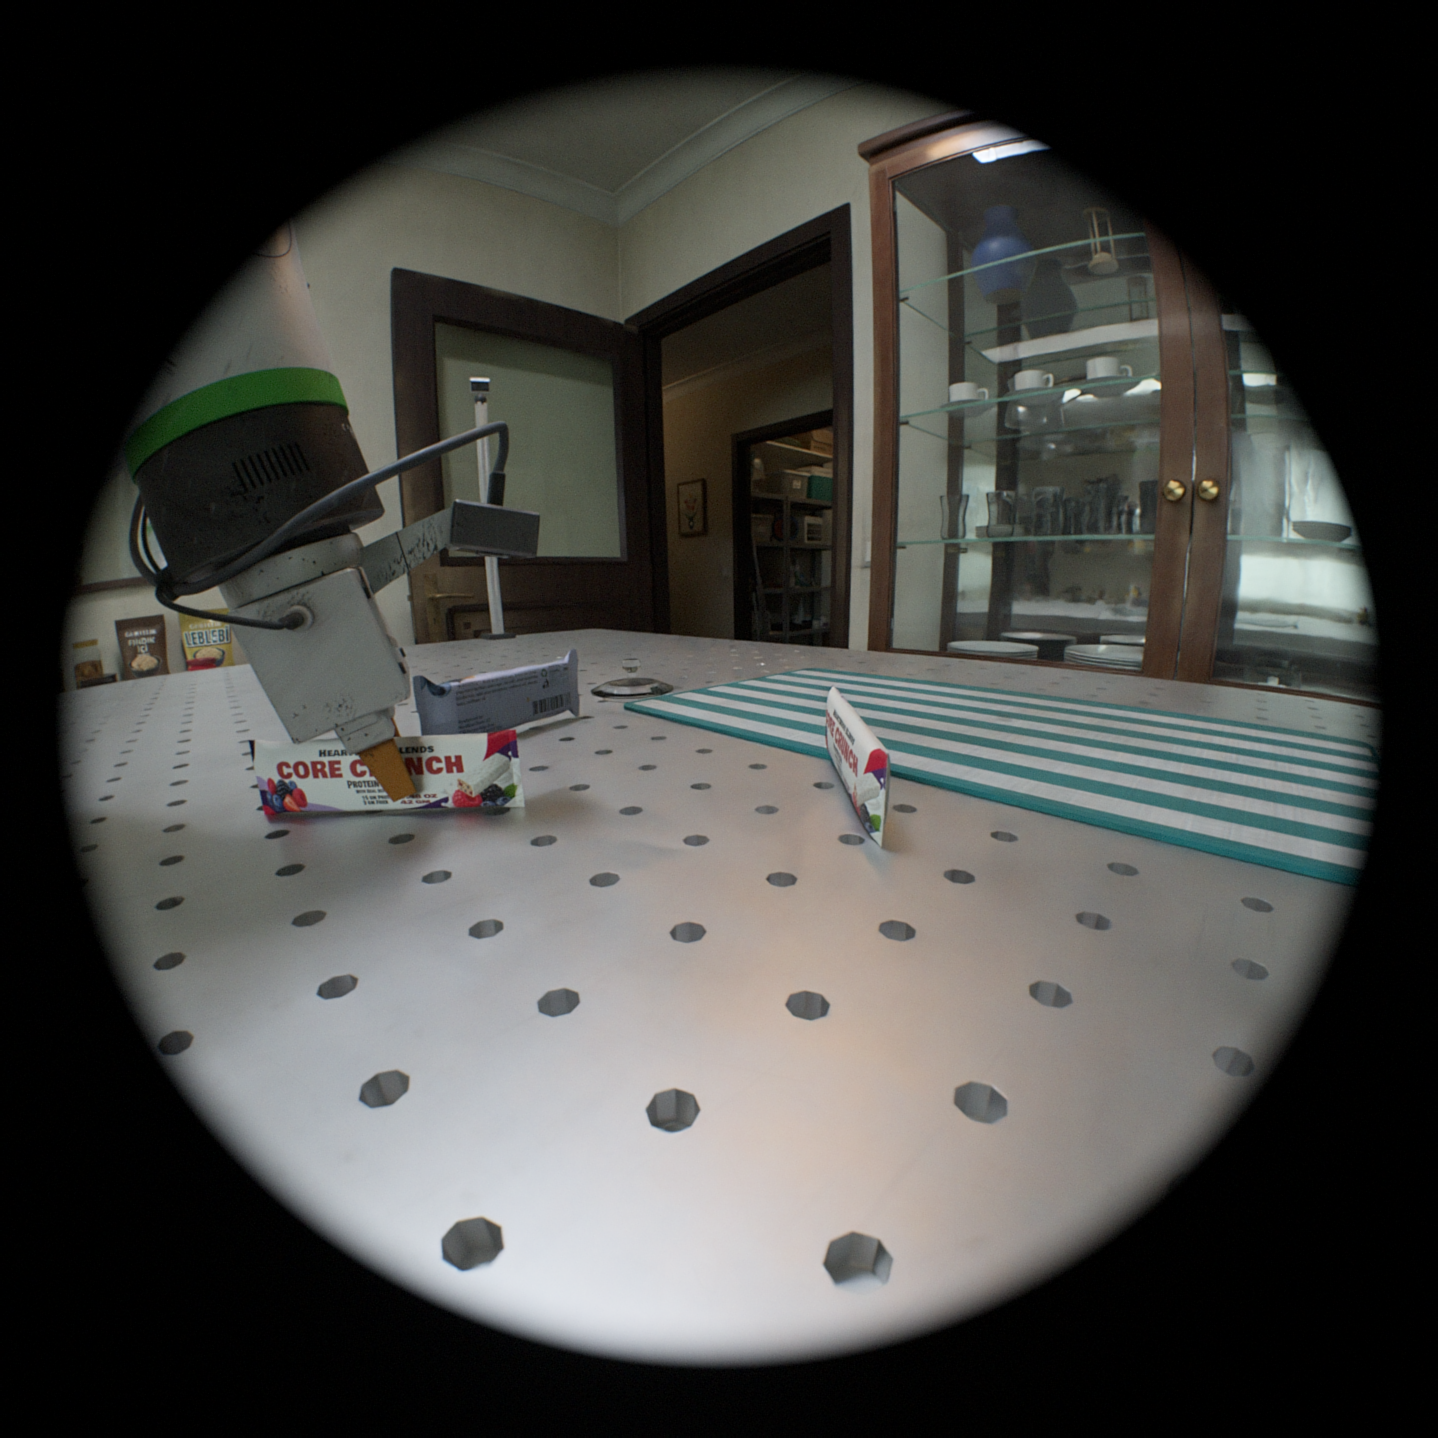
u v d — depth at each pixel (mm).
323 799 291
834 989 165
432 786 294
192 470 190
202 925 189
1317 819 244
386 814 299
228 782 348
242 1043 136
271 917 198
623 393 2121
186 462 188
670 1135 118
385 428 1726
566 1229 96
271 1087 123
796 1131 119
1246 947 165
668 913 206
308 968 171
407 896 217
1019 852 244
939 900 210
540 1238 94
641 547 2294
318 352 221
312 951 180
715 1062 139
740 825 280
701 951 184
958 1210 98
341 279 1532
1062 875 223
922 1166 108
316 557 234
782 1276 88
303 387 211
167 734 477
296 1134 110
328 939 187
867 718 474
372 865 242
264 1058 132
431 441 1692
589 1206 102
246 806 307
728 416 4139
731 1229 97
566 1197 103
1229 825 248
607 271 2140
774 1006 159
